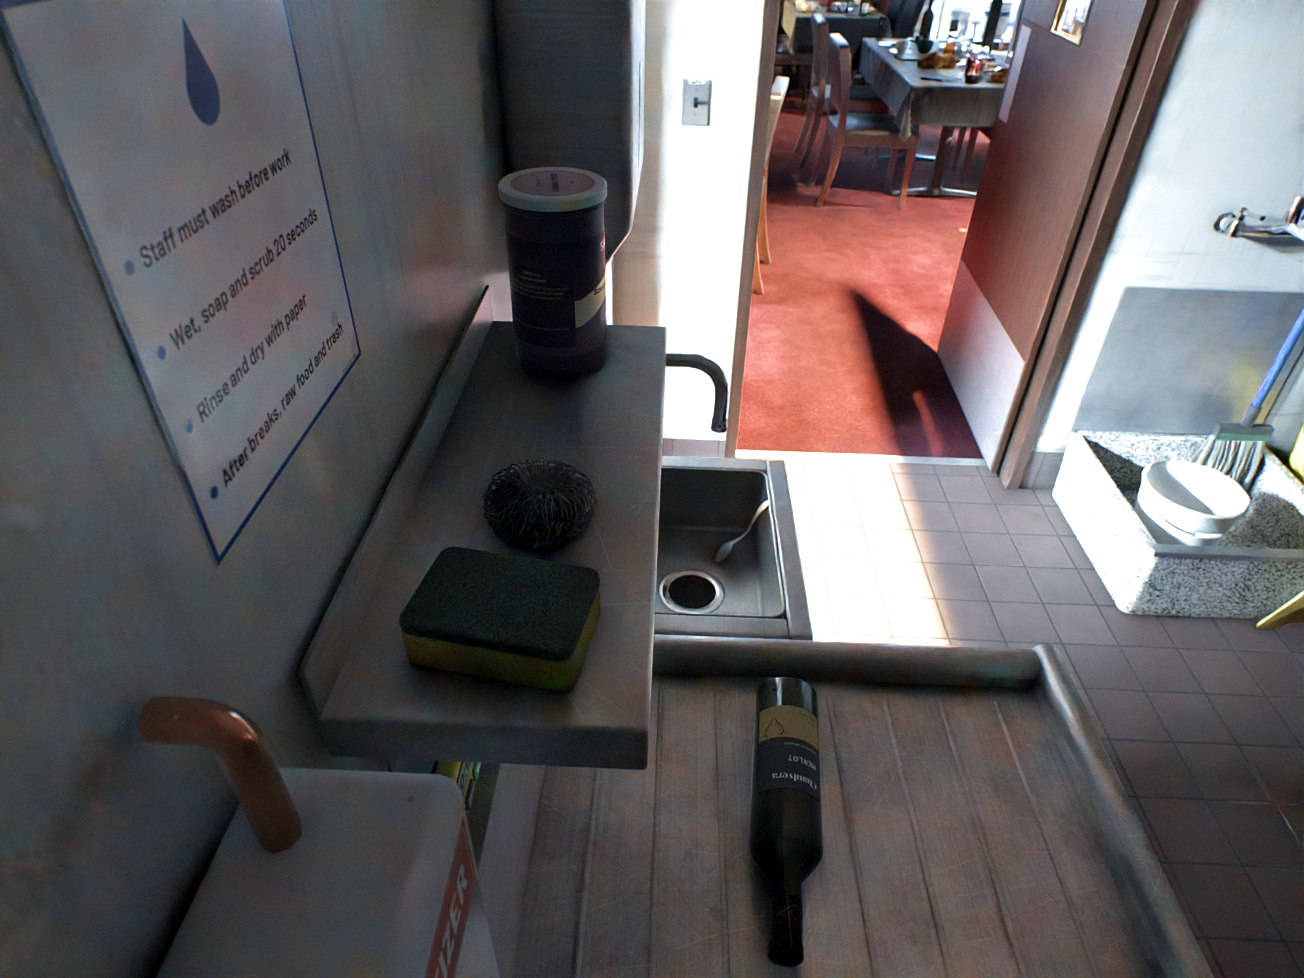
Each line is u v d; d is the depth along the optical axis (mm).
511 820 729
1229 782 1945
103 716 264
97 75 249
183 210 295
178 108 290
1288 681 2195
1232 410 2645
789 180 5698
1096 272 2394
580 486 527
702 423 2756
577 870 845
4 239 218
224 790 340
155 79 277
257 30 342
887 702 1022
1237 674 2212
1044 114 2620
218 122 315
